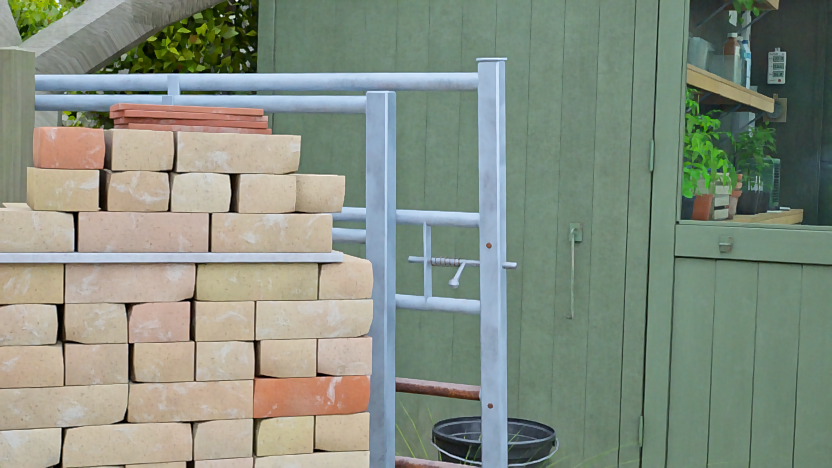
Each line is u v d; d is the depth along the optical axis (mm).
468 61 3455
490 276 2553
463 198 3478
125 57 3593
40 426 2142
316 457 2328
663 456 3273
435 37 3493
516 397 3436
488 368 2587
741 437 3197
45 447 2147
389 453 2640
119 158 2162
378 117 2553
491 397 2594
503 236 2555
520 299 3420
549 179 3371
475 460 3113
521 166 3403
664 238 3249
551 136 3363
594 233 3324
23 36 7084
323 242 2304
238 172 2239
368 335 2612
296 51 3681
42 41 3383
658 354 3268
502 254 2555
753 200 5348
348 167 3624
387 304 2594
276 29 3706
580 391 3359
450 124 3485
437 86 2543
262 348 2275
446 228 3503
